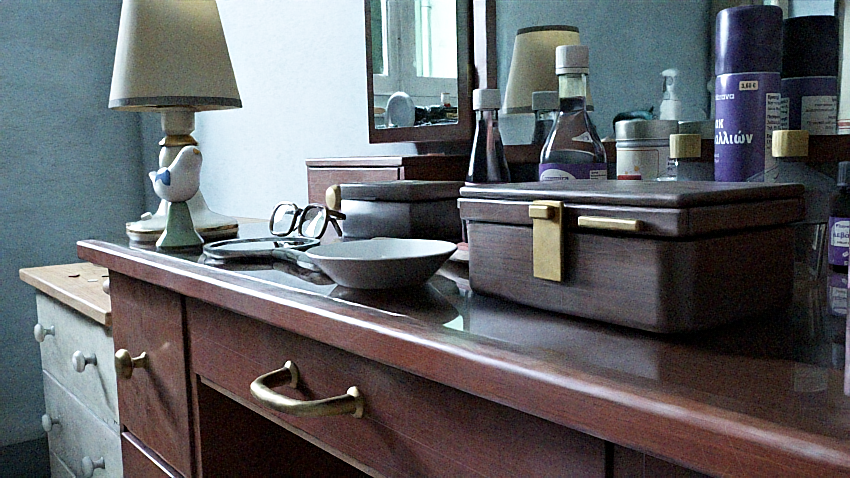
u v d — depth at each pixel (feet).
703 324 1.264
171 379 2.669
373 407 1.671
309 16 4.587
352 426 1.747
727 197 1.274
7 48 6.452
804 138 1.679
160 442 2.823
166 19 2.851
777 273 1.377
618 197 1.305
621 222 1.279
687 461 0.957
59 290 4.337
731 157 2.093
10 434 6.676
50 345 4.973
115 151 7.031
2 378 6.608
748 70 2.045
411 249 1.982
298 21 4.694
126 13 2.891
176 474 2.776
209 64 2.918
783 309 1.407
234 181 5.616
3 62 6.442
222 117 5.680
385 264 1.685
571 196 1.390
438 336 1.374
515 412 1.320
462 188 1.643
